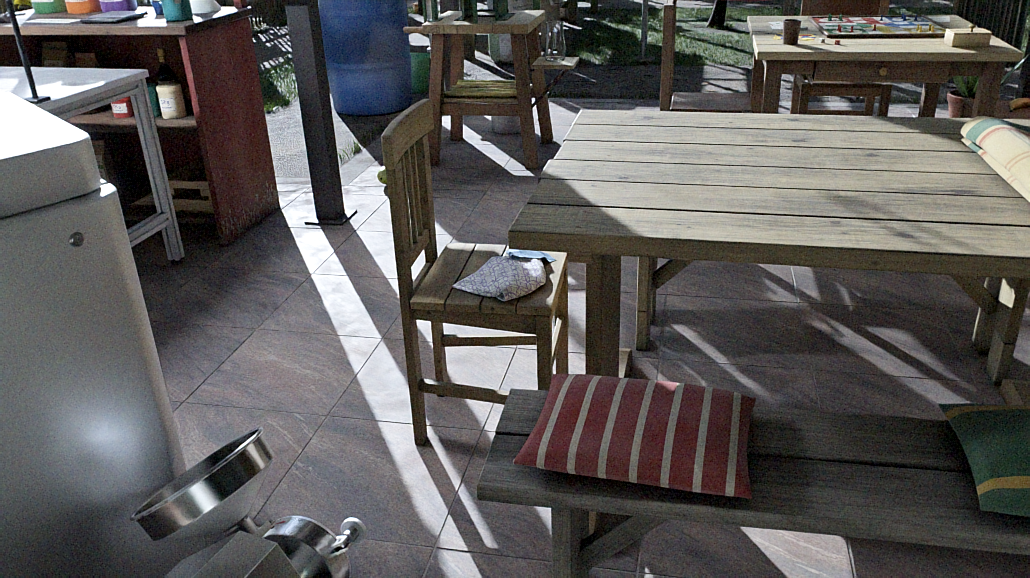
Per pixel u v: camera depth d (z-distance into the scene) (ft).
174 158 12.907
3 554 4.716
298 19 11.079
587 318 6.057
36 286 4.452
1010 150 5.454
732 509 4.272
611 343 6.865
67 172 4.529
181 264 11.030
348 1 16.805
